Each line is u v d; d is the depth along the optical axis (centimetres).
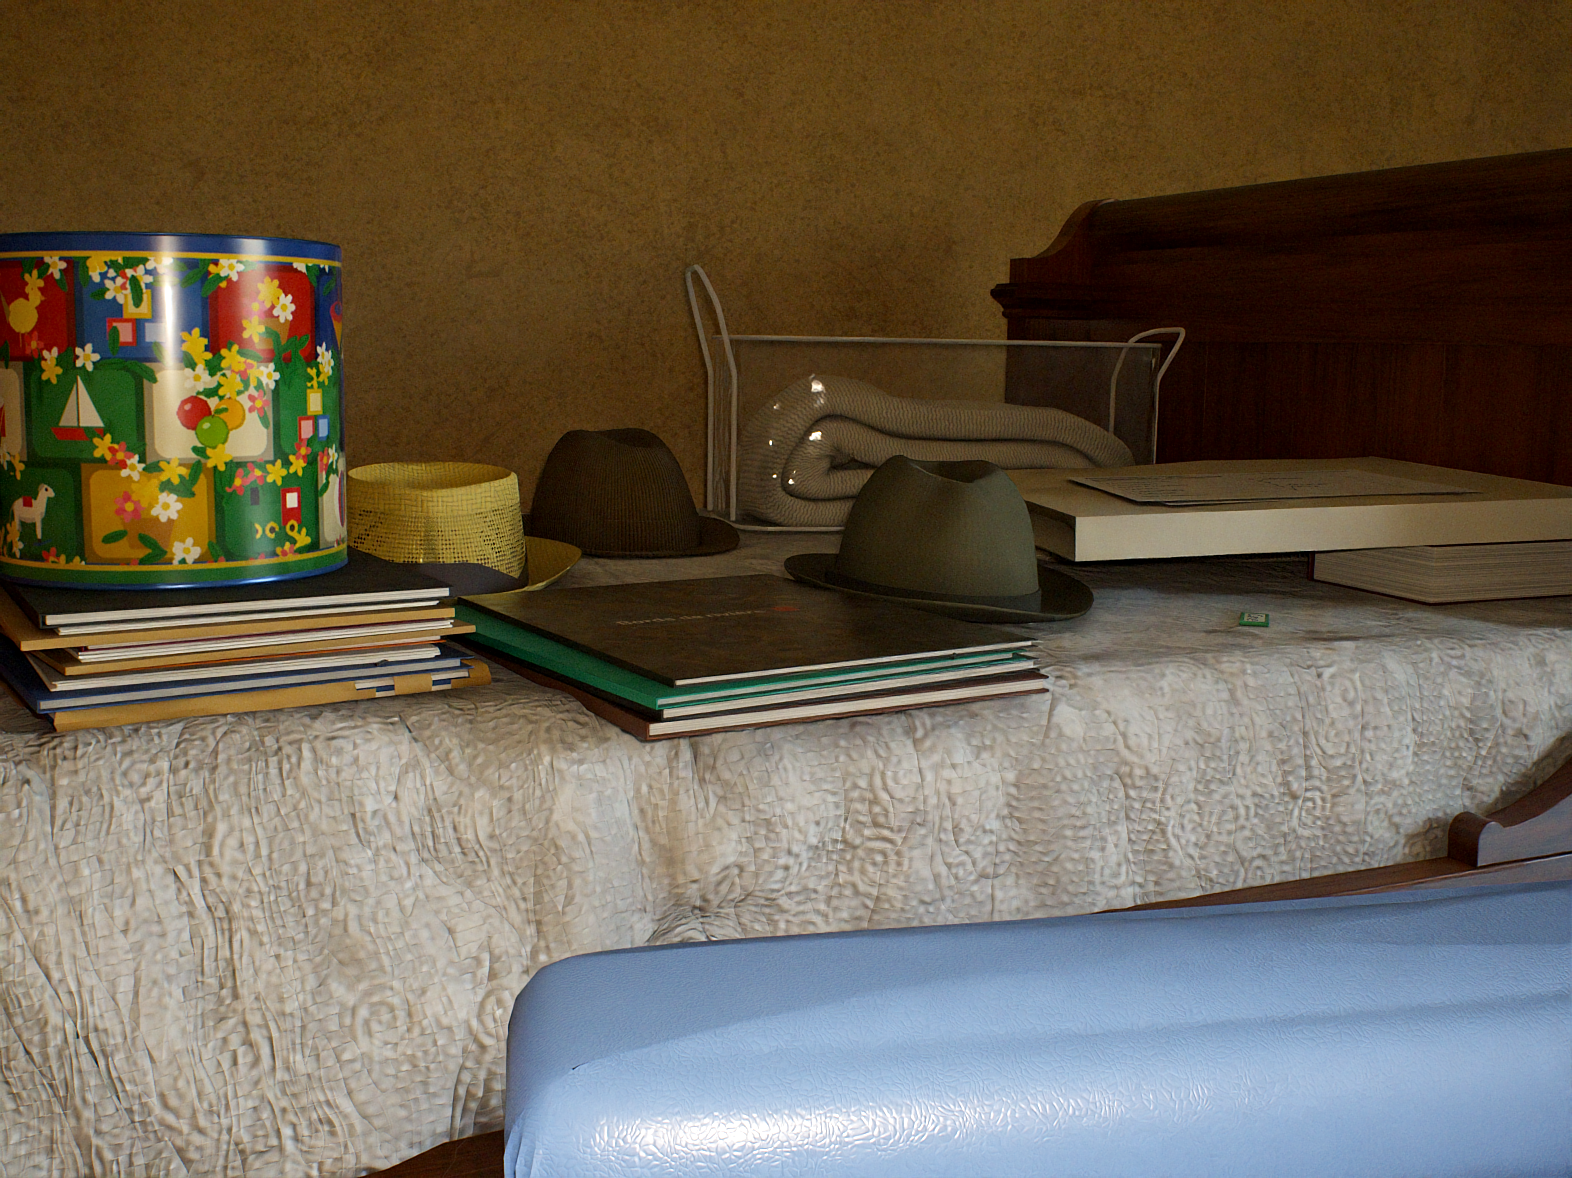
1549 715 117.7
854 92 238.2
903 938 25.8
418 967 82.5
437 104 230.3
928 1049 22.6
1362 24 247.2
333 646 90.6
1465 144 252.4
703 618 105.0
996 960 24.7
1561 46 252.2
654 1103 21.6
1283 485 144.4
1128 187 245.9
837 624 103.6
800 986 24.1
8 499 91.6
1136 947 25.3
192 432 89.9
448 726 87.8
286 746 83.3
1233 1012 23.7
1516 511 134.0
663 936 90.7
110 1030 75.7
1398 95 249.7
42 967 75.2
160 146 225.9
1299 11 245.5
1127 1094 22.3
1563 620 126.9
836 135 238.7
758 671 88.8
